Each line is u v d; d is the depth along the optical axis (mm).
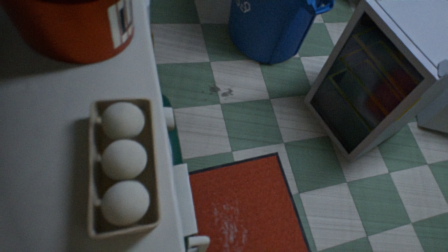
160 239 573
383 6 1566
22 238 526
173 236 581
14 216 536
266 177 1911
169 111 748
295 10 1904
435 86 1547
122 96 674
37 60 661
